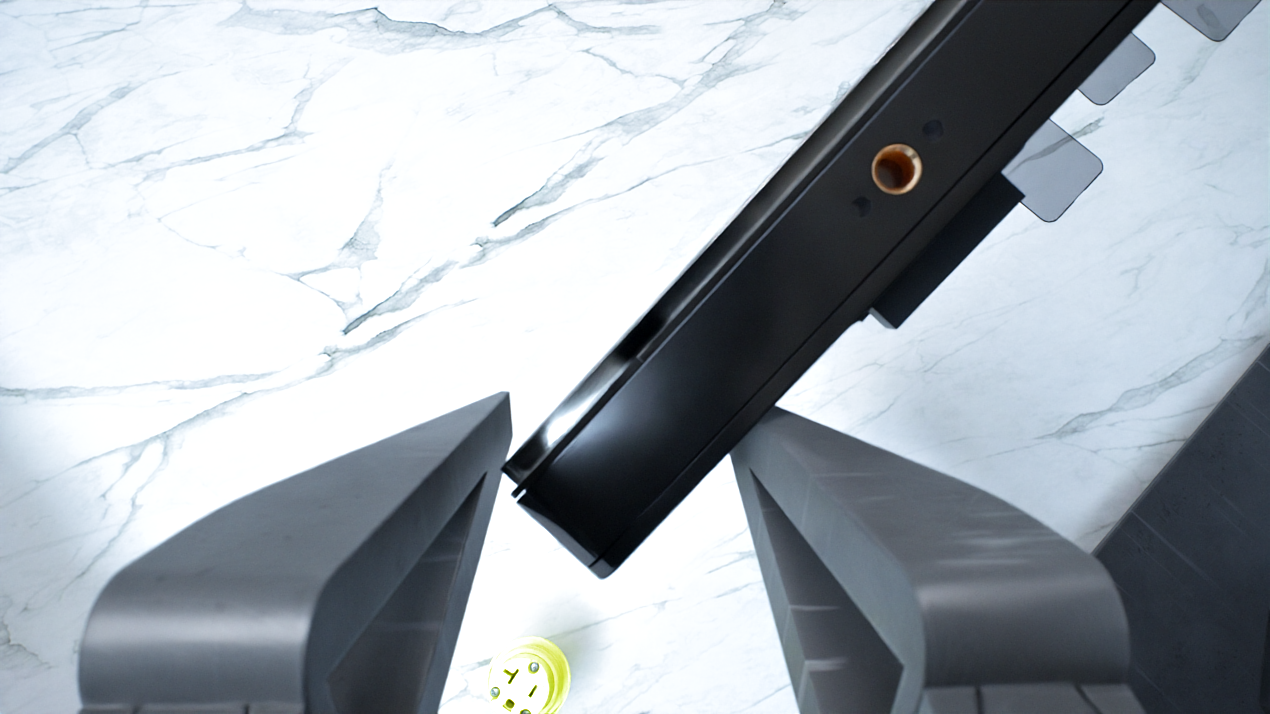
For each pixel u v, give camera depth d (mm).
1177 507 484
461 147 578
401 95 588
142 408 529
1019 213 570
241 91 588
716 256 120
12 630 494
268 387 533
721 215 567
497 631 497
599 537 122
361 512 87
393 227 563
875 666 106
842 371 540
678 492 121
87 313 545
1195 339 548
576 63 597
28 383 532
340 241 559
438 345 542
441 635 109
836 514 91
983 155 115
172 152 575
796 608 112
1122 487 523
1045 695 71
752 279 118
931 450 527
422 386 534
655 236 563
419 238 561
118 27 600
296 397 532
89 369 535
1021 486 522
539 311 548
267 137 579
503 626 497
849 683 104
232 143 577
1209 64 602
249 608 69
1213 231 568
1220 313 553
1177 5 614
